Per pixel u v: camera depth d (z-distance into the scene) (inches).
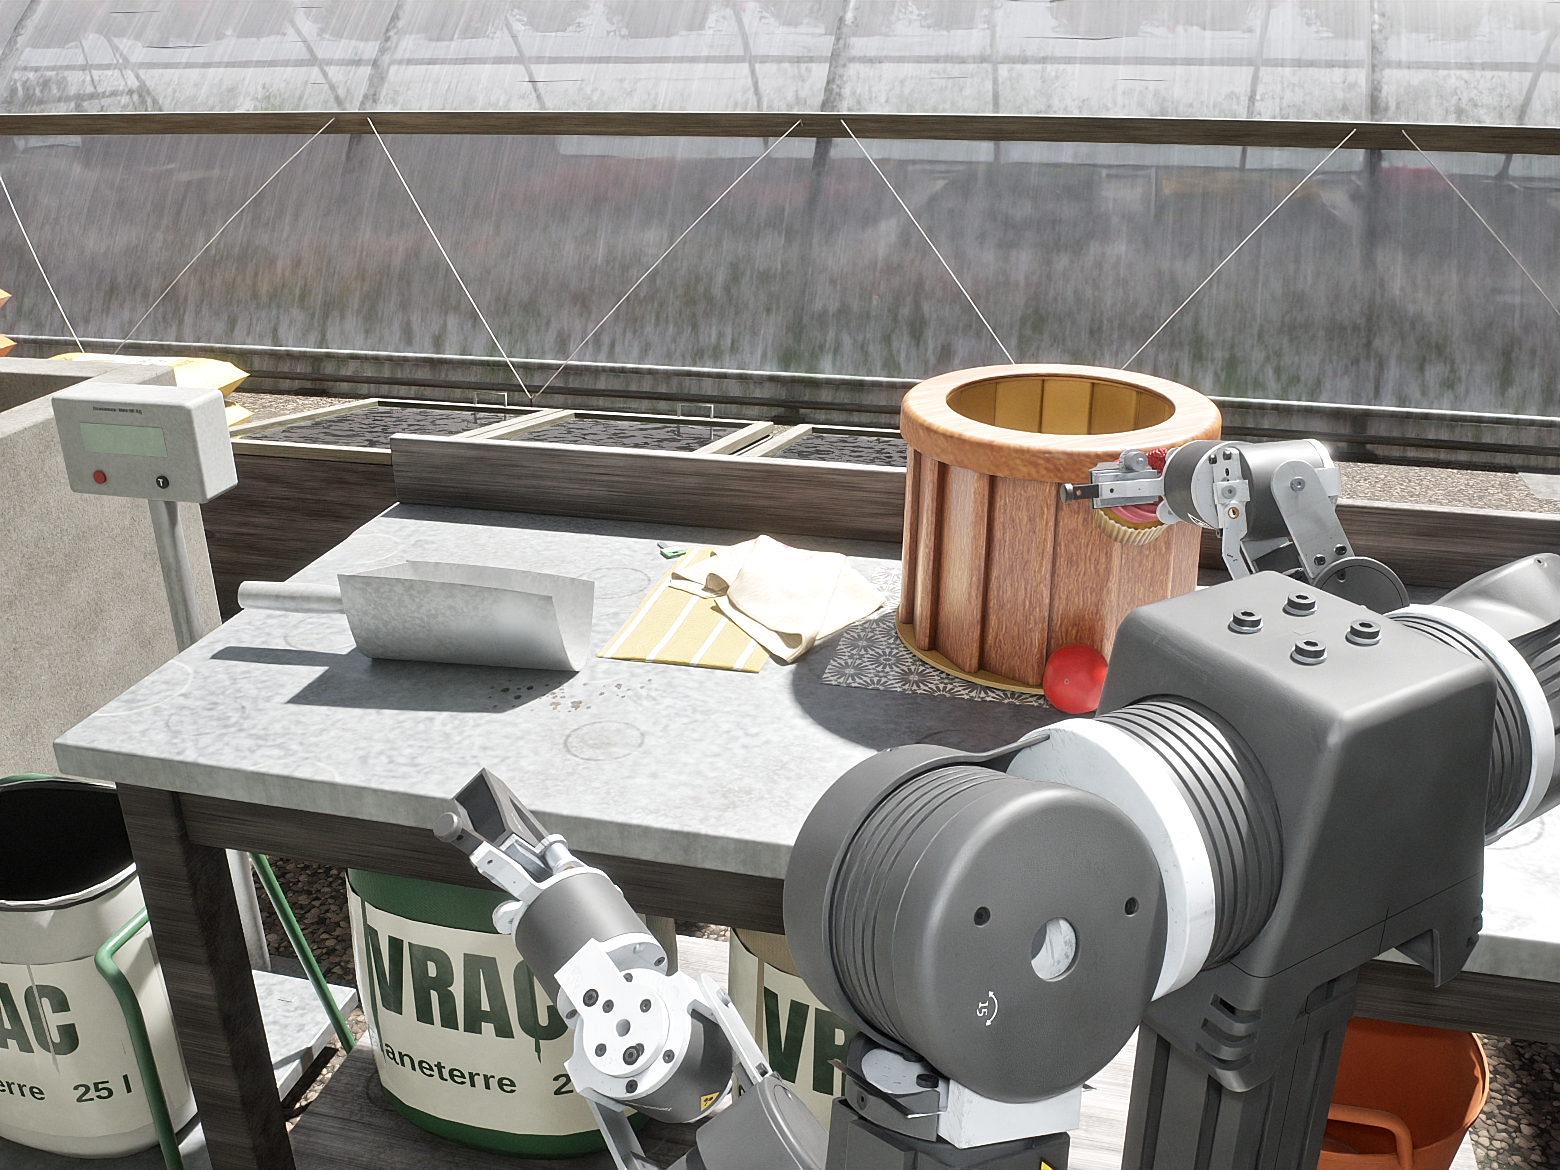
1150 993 17.54
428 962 55.82
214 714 49.00
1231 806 18.24
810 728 47.69
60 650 89.66
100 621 93.13
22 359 100.74
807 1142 21.59
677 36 217.97
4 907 61.11
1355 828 18.58
